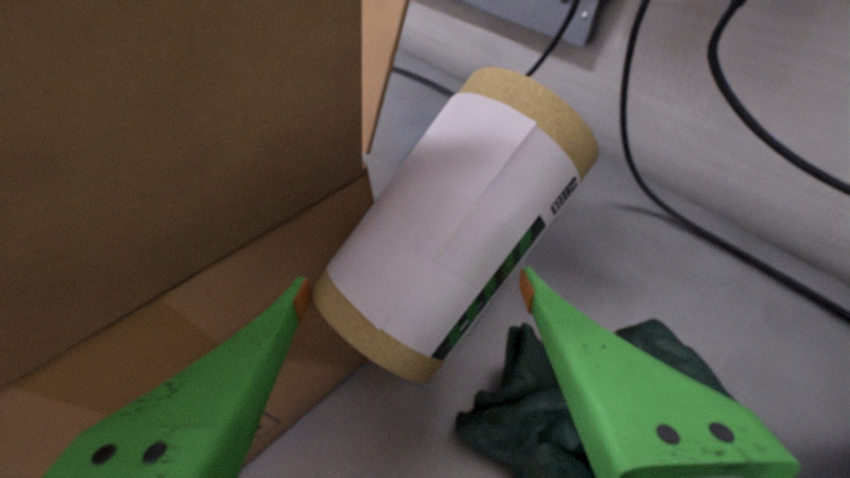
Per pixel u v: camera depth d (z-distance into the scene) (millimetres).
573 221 403
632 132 442
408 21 655
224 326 163
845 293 337
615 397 85
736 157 371
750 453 72
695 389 86
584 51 435
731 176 384
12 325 94
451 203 121
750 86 333
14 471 130
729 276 352
